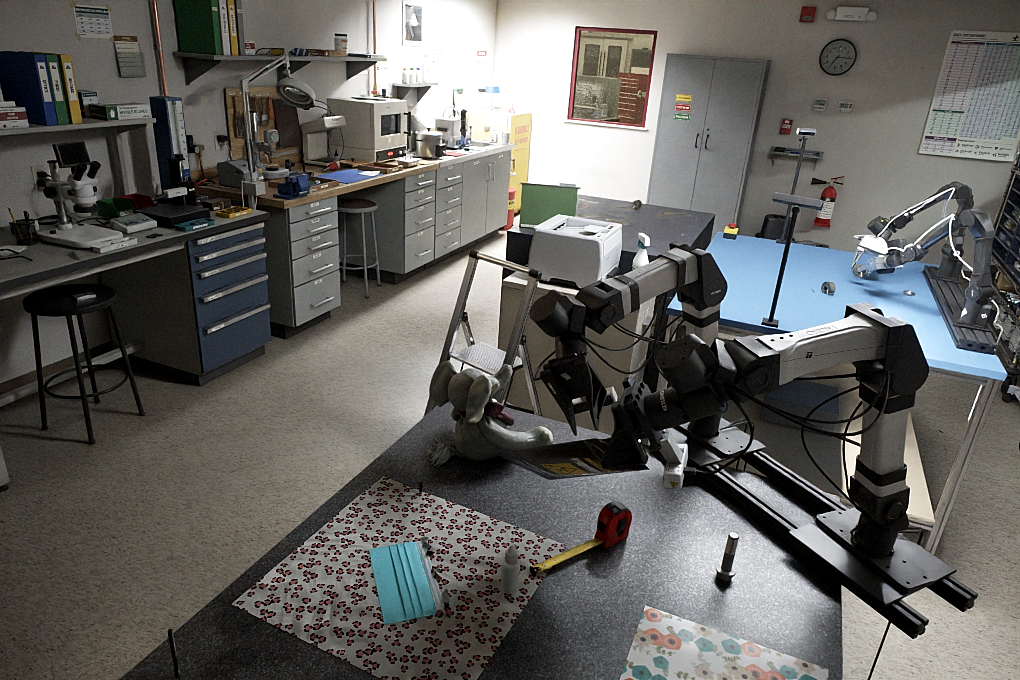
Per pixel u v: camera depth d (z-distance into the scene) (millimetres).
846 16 6136
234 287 3670
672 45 6837
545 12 7218
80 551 2512
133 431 3263
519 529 1278
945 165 6264
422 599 1098
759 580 1194
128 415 3392
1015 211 5009
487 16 7251
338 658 991
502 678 977
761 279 3178
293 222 4389
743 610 1126
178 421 3369
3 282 2575
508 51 7512
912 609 1109
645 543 1265
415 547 1213
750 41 6554
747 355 974
